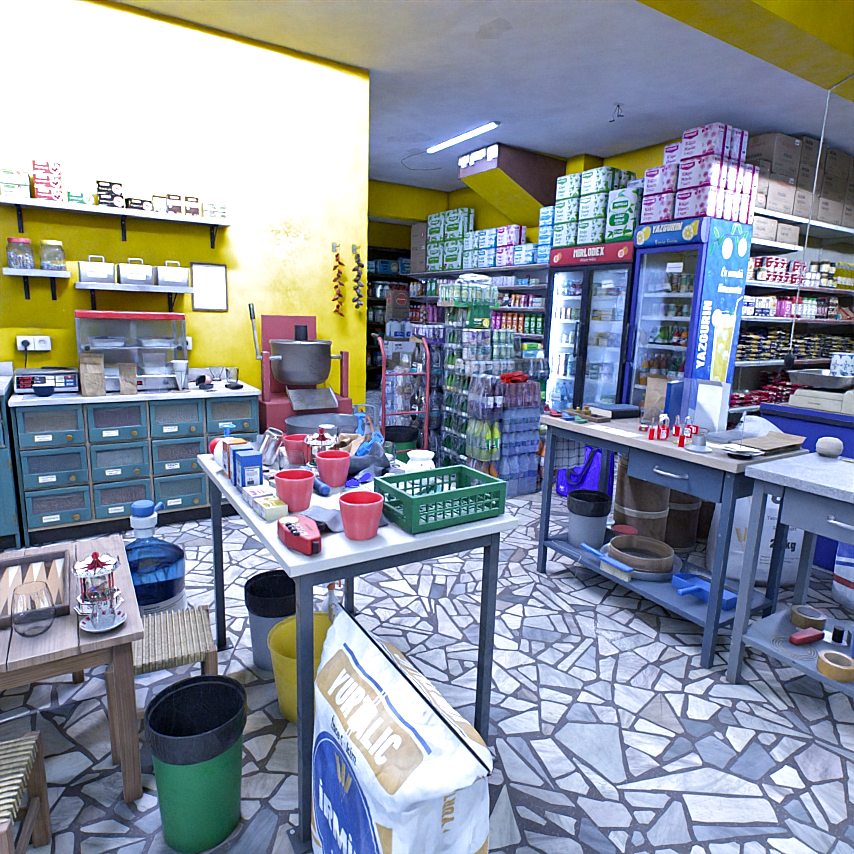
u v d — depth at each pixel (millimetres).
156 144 3531
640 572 2501
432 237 7976
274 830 1457
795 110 4640
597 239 5488
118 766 1641
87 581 1543
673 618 2556
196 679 1513
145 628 1812
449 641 2318
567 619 2516
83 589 1627
